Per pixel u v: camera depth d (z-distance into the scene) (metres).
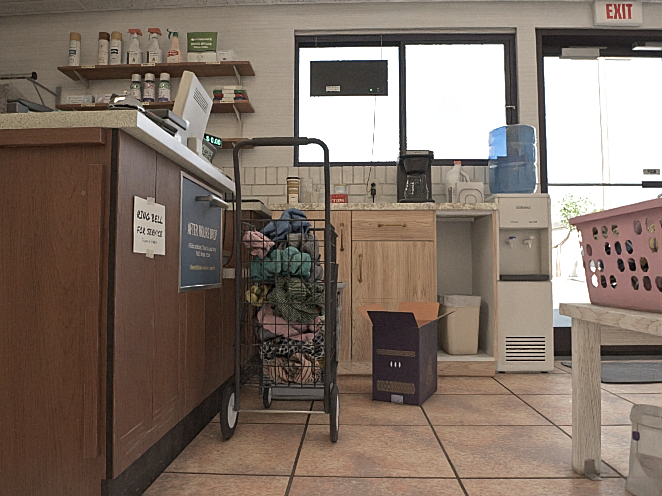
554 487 1.215
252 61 3.087
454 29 3.070
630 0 2.990
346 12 3.078
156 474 1.266
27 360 1.030
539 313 2.586
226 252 2.337
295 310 1.620
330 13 3.082
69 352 1.027
